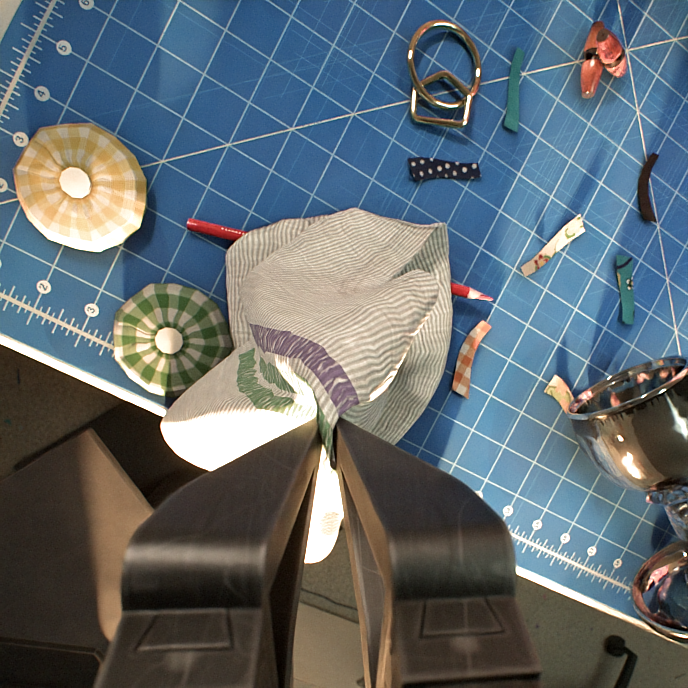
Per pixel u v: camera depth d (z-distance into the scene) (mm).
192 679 61
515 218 304
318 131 273
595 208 313
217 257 273
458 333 309
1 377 1060
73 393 1095
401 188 287
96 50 245
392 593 72
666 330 338
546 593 1439
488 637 69
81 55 244
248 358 246
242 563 69
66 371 273
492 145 293
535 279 313
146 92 253
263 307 193
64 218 242
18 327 259
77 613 444
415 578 72
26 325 259
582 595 365
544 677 1490
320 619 1170
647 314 333
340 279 244
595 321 326
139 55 249
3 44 236
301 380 142
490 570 74
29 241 253
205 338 265
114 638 64
